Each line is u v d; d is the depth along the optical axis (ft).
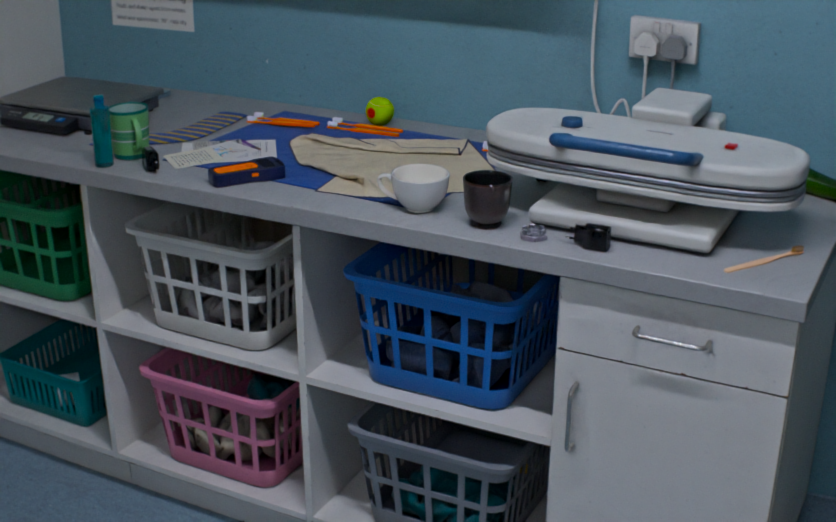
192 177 7.975
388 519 8.329
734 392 6.533
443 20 8.812
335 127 9.012
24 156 8.471
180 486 9.302
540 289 7.405
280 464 9.137
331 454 8.600
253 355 8.341
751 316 6.326
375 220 7.197
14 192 10.196
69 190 10.365
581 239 6.765
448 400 7.747
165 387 8.827
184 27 9.954
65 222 8.809
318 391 8.252
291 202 7.500
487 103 8.891
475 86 8.886
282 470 8.866
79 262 9.887
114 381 9.101
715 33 7.891
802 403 7.131
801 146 7.887
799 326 6.252
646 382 6.774
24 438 10.070
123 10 10.200
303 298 7.835
